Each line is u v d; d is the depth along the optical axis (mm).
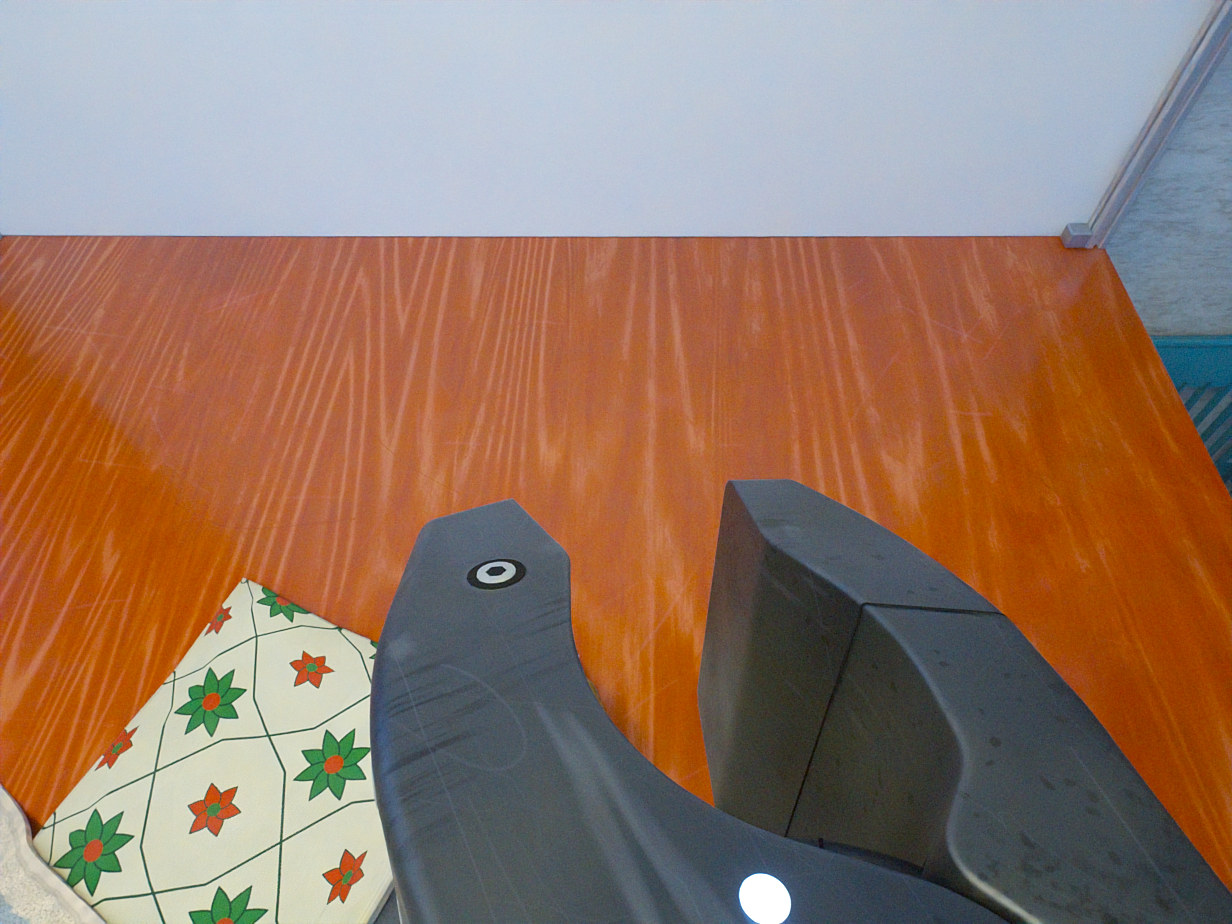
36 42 677
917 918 67
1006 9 627
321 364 728
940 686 89
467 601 104
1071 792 78
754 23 642
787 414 679
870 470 642
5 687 556
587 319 752
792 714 124
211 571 605
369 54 674
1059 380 692
